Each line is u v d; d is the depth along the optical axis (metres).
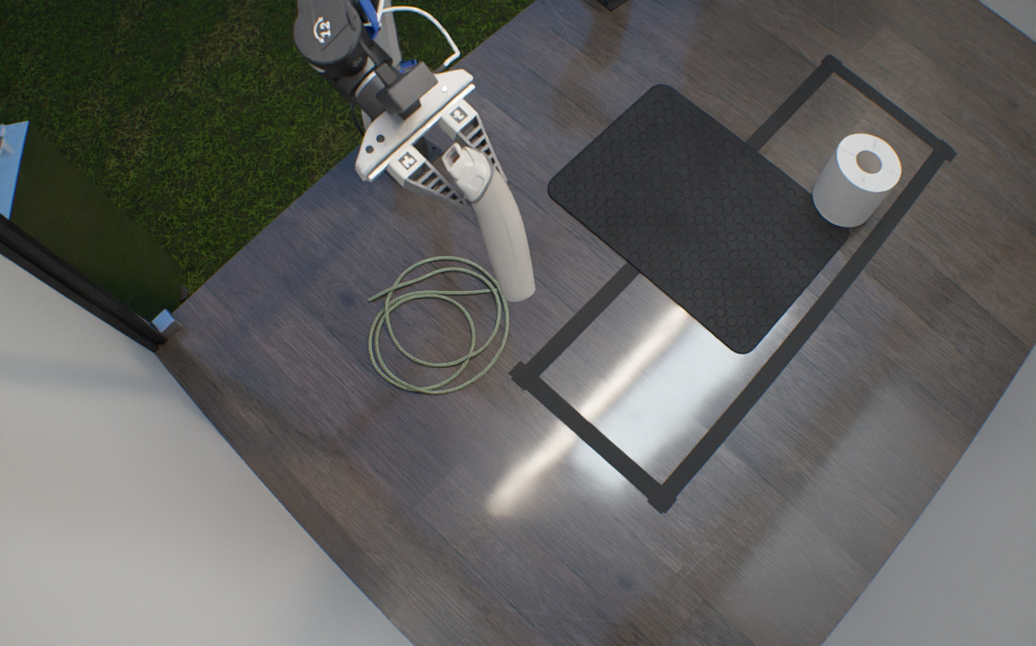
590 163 1.146
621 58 1.217
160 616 0.416
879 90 1.190
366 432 1.022
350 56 0.620
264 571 0.674
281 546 0.804
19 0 2.443
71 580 0.359
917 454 0.990
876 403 1.016
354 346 1.064
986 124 1.166
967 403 1.011
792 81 1.197
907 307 1.062
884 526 0.959
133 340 1.008
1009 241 1.094
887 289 1.072
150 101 2.251
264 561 0.701
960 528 0.806
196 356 1.064
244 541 0.700
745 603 0.934
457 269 1.093
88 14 2.396
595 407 1.026
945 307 1.060
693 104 1.179
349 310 1.082
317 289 1.094
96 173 2.169
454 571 0.959
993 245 1.092
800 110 1.178
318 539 0.975
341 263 1.107
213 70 2.280
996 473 0.828
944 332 1.047
